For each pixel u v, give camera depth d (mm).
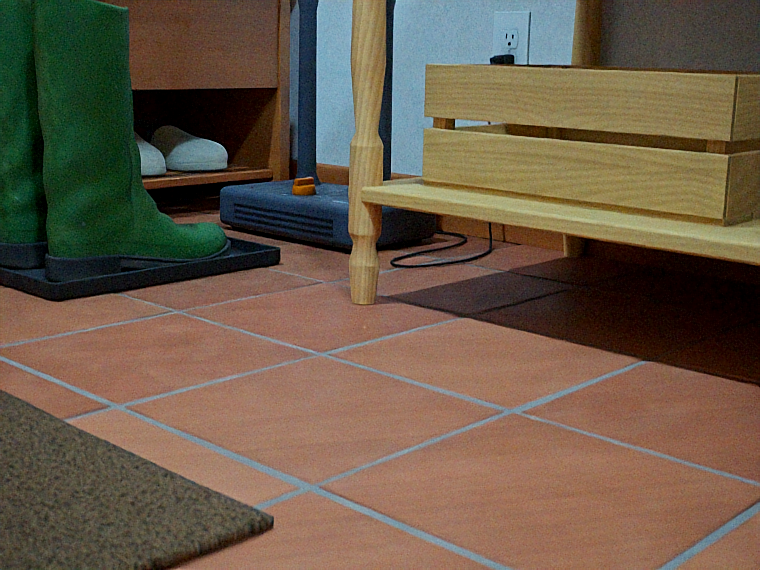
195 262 1501
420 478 832
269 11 2059
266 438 911
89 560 670
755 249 1008
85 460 828
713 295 1480
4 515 739
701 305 1421
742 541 740
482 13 1837
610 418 982
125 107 1437
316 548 714
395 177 2009
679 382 1090
